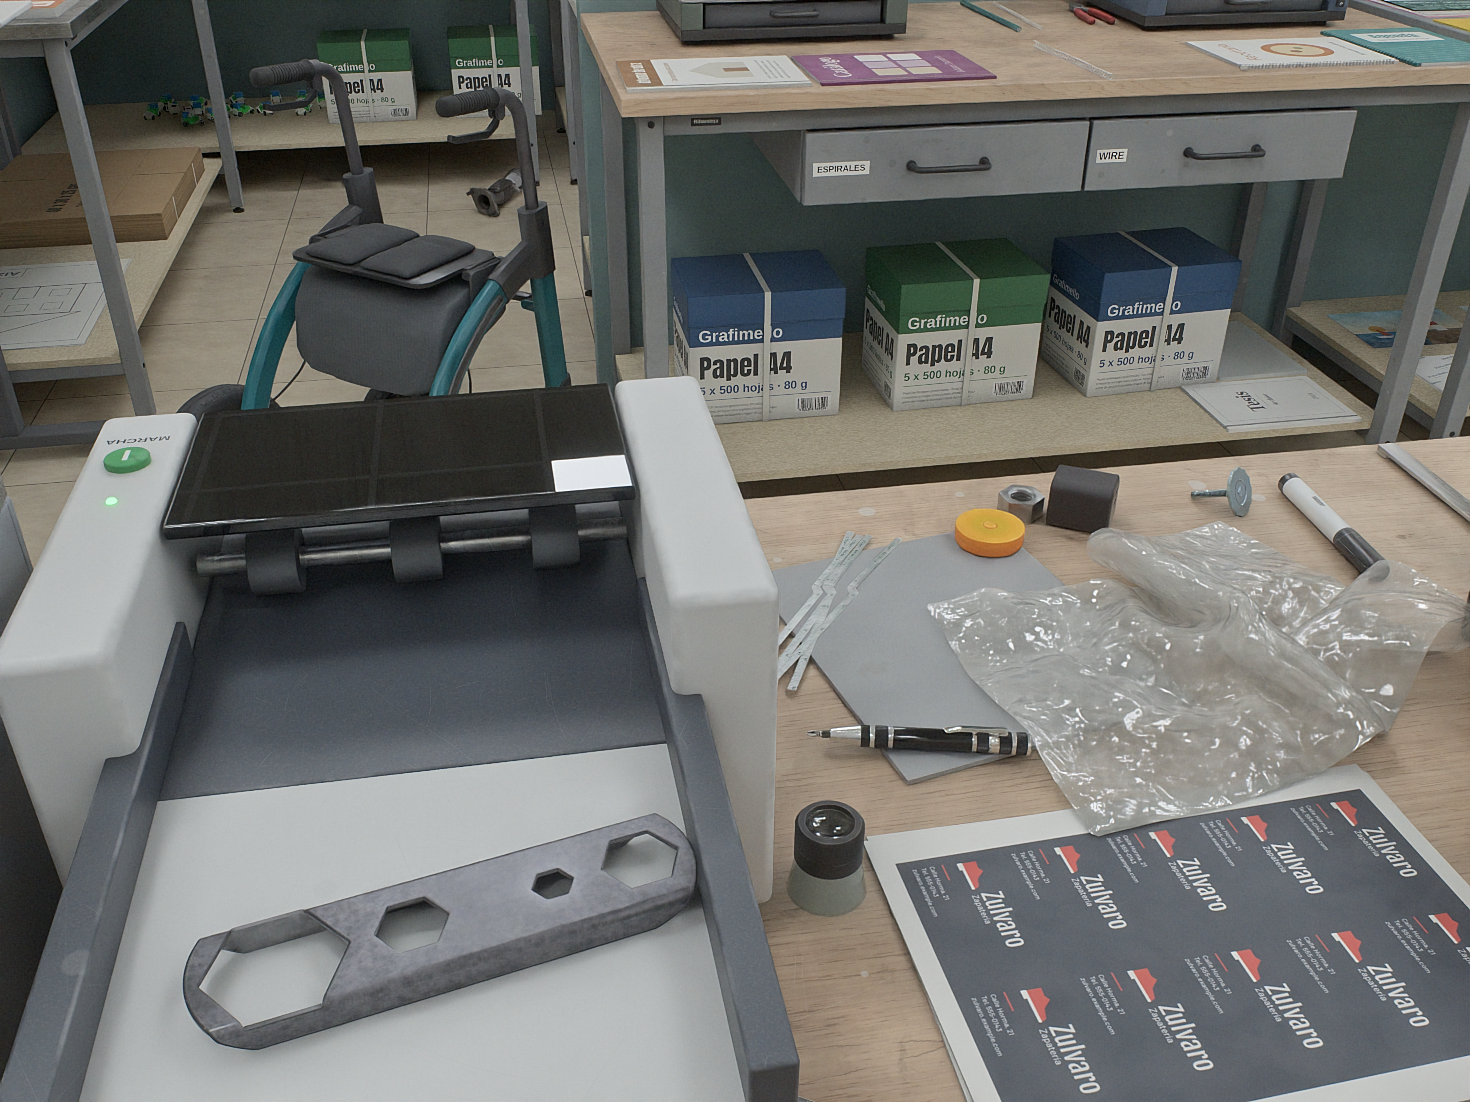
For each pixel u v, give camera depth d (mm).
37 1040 433
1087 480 993
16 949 594
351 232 2499
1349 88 2336
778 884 697
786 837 727
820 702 828
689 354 2650
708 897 491
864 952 659
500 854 541
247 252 4173
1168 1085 589
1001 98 2199
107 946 483
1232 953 653
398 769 585
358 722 612
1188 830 726
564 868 515
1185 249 2829
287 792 572
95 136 4668
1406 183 3268
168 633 621
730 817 523
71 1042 439
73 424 3006
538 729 608
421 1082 449
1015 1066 598
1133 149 2310
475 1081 450
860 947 661
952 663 856
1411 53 2378
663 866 535
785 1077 430
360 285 2461
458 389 2383
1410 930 666
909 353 2729
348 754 593
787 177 2344
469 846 544
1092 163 2309
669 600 571
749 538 606
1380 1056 602
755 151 2940
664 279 2287
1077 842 718
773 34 2435
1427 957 651
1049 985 636
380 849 543
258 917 511
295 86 5202
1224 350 3054
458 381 2370
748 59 2308
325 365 2515
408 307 2401
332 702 624
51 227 3648
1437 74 2315
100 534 608
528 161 2386
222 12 5022
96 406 3225
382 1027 468
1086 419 2765
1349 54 2367
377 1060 457
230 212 4517
